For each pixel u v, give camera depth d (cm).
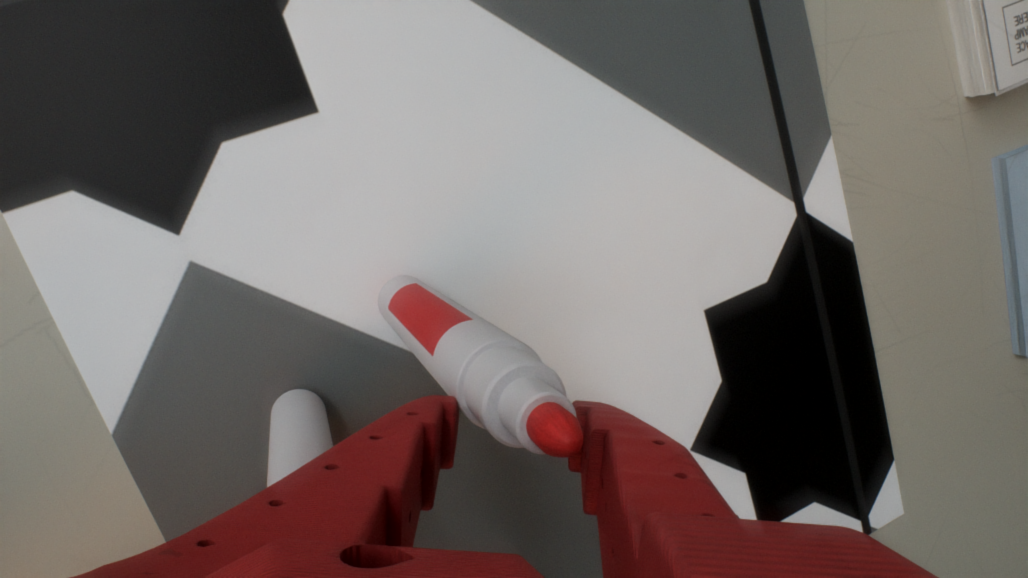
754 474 26.1
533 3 20.9
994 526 31.2
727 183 23.9
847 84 25.1
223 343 19.4
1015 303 29.0
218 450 19.8
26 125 17.2
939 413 28.9
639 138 22.6
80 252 18.0
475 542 22.8
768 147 24.2
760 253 24.7
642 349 23.8
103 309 18.3
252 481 20.2
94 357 18.4
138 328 18.7
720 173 23.8
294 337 20.0
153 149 18.2
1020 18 25.4
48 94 17.2
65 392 18.4
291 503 7.2
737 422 25.5
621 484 8.2
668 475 8.4
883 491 28.4
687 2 22.5
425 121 20.4
